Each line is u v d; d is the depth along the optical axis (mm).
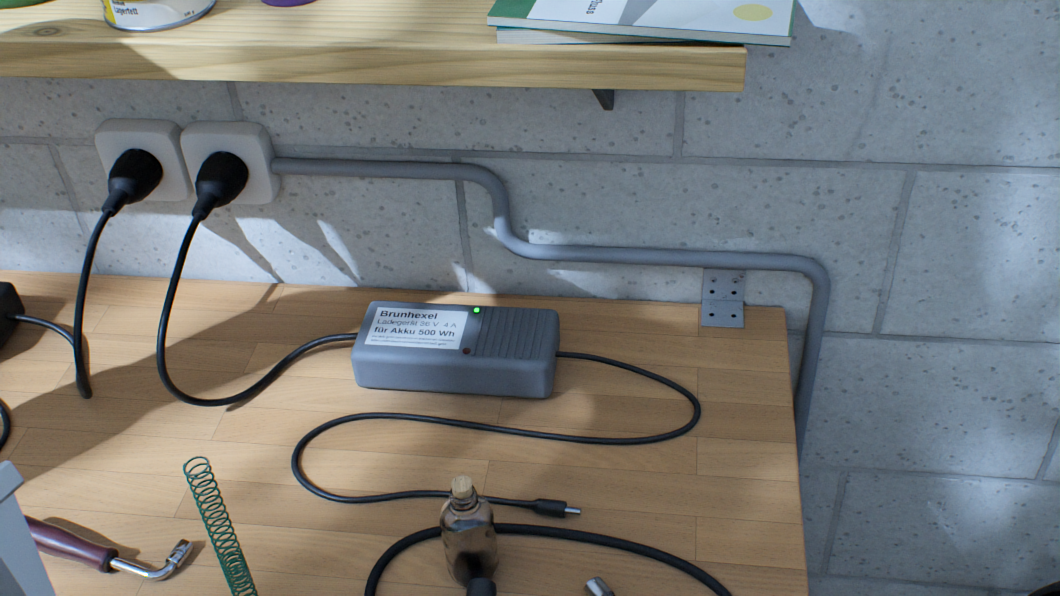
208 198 935
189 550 821
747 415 910
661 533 819
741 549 804
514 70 696
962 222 933
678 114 903
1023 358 1023
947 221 935
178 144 978
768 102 884
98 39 728
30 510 871
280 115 960
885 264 974
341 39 735
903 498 1176
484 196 987
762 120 895
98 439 929
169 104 969
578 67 688
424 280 1065
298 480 875
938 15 816
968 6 808
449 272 1054
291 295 1069
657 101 898
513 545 818
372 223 1027
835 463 1155
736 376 947
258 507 860
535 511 834
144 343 1024
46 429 941
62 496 880
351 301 1057
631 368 945
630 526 826
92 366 1002
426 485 869
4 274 1122
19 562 409
